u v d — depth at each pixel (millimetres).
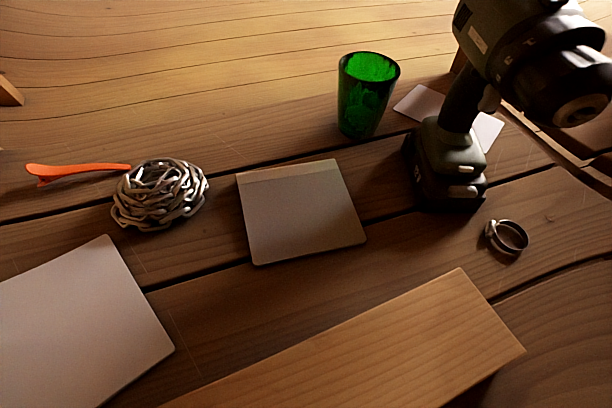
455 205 391
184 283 330
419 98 550
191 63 999
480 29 284
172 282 337
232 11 1250
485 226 393
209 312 313
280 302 322
